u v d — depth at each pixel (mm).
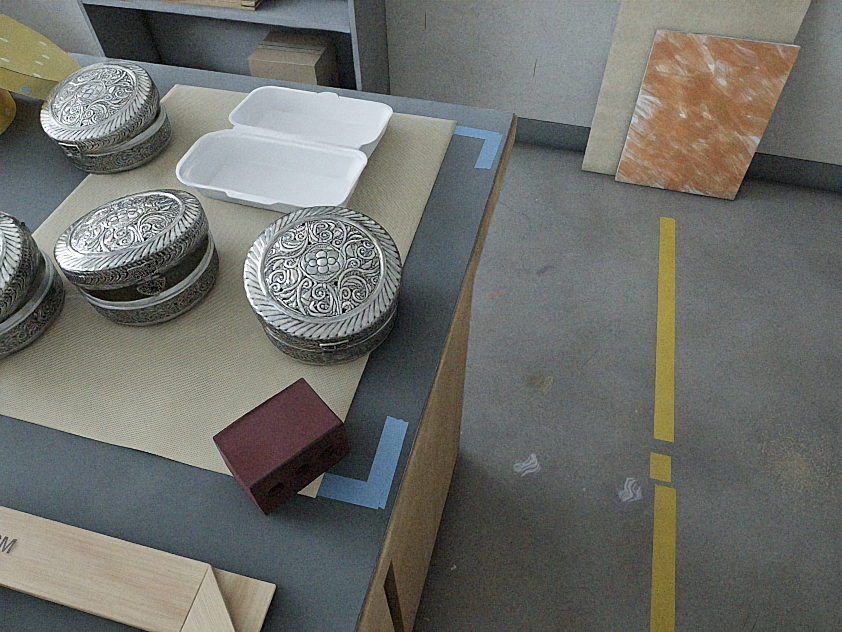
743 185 2010
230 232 593
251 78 784
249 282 459
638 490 1338
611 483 1351
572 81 1957
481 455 1400
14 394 476
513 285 1737
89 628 368
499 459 1393
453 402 1007
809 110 1814
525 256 1811
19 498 422
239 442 389
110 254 464
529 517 1305
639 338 1608
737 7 1619
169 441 446
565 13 1795
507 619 1175
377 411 464
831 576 1213
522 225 1898
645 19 1702
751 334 1611
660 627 1160
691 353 1574
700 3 1637
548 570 1233
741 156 1859
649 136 1898
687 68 1739
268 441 390
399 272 473
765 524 1284
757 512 1302
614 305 1683
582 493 1337
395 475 430
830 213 1915
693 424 1442
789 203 1949
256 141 640
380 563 395
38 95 682
